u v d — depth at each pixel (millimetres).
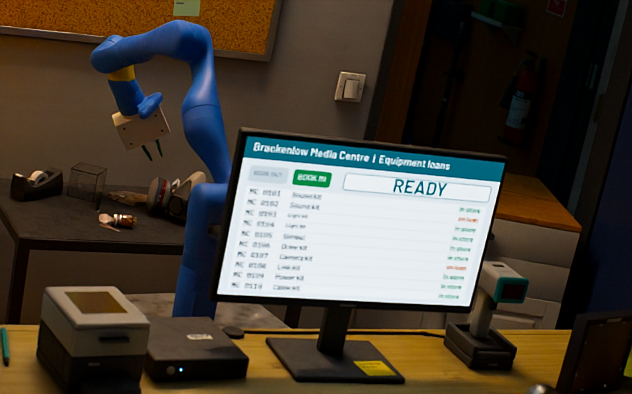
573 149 6235
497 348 2523
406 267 2371
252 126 3723
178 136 3632
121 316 2058
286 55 3694
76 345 2001
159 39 2971
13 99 3386
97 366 2034
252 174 2194
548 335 2767
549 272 4294
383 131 5592
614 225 4301
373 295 2365
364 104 3861
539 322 4347
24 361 2117
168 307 2958
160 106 3578
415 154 2299
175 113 3605
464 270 2421
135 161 3600
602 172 4427
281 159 2205
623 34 4382
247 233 2227
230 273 2241
